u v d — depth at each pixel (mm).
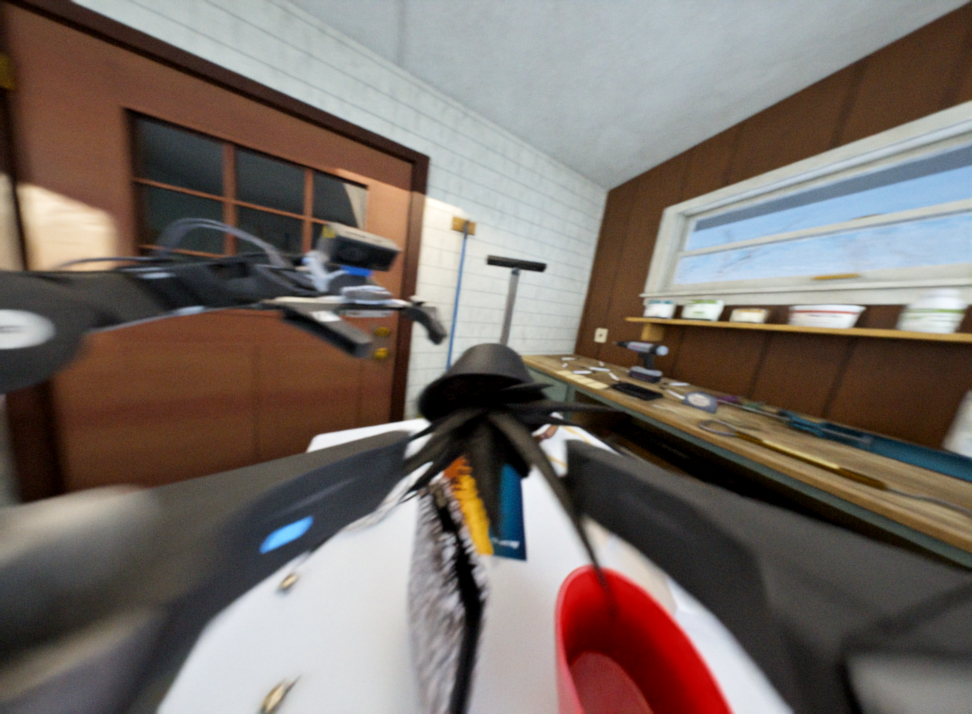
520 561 250
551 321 1374
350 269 241
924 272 557
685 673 147
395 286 909
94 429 612
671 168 1068
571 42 663
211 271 241
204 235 1988
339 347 175
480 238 1043
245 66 613
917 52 570
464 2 597
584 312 1476
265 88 628
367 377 926
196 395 692
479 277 1080
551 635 193
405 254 901
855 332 519
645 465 67
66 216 530
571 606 178
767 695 171
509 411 138
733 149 873
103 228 557
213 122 607
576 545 273
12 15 457
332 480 56
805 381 684
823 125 690
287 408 812
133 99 542
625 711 155
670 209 1047
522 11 605
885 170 1143
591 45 666
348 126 730
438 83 816
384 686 160
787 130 754
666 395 738
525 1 585
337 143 737
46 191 512
